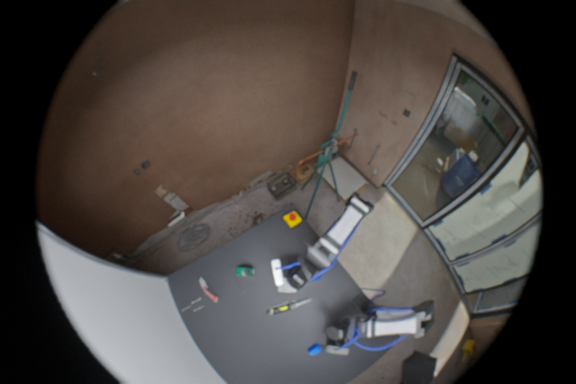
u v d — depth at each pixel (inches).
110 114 13.81
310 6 20.12
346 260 55.85
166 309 15.88
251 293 23.20
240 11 16.10
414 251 53.57
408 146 46.81
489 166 15.55
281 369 13.13
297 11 21.21
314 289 23.62
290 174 81.63
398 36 20.47
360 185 74.65
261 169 72.40
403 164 58.23
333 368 12.51
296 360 14.59
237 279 24.68
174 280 22.79
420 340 23.12
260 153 64.01
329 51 39.04
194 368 8.07
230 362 13.22
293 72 41.44
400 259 52.71
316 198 73.57
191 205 59.31
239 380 10.16
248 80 36.17
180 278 23.34
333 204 71.42
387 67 34.27
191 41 17.15
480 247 21.68
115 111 14.75
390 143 54.80
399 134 48.18
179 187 48.52
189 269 24.87
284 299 22.65
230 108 40.39
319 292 23.21
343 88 59.35
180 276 23.61
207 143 44.52
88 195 16.06
